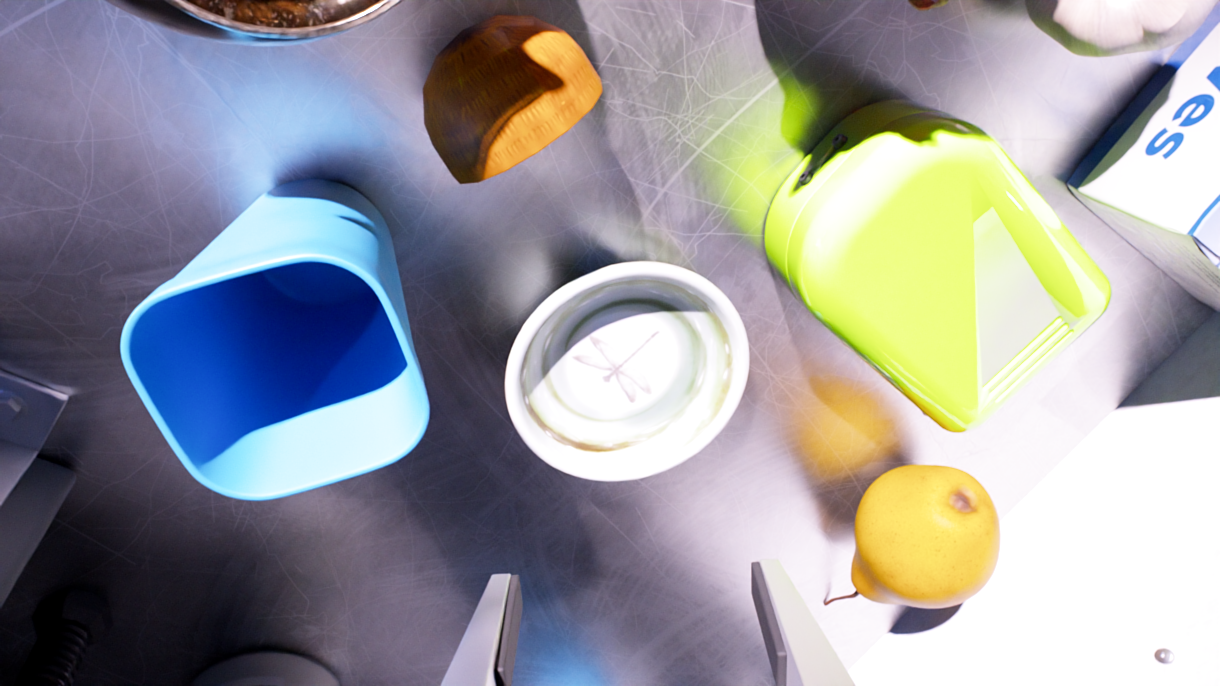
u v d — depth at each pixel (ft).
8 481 0.926
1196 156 0.982
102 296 0.926
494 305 1.036
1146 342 1.313
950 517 1.153
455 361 1.061
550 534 1.234
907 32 0.983
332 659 1.258
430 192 0.950
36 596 1.092
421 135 0.918
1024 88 1.052
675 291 1.033
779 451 1.254
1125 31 0.876
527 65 0.750
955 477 1.188
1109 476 1.330
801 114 1.003
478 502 1.176
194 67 0.837
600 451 1.120
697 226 1.045
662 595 1.347
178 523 1.086
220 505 1.087
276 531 1.125
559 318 1.019
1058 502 1.378
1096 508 1.323
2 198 0.857
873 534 1.215
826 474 1.298
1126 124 1.084
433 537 1.189
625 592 1.326
